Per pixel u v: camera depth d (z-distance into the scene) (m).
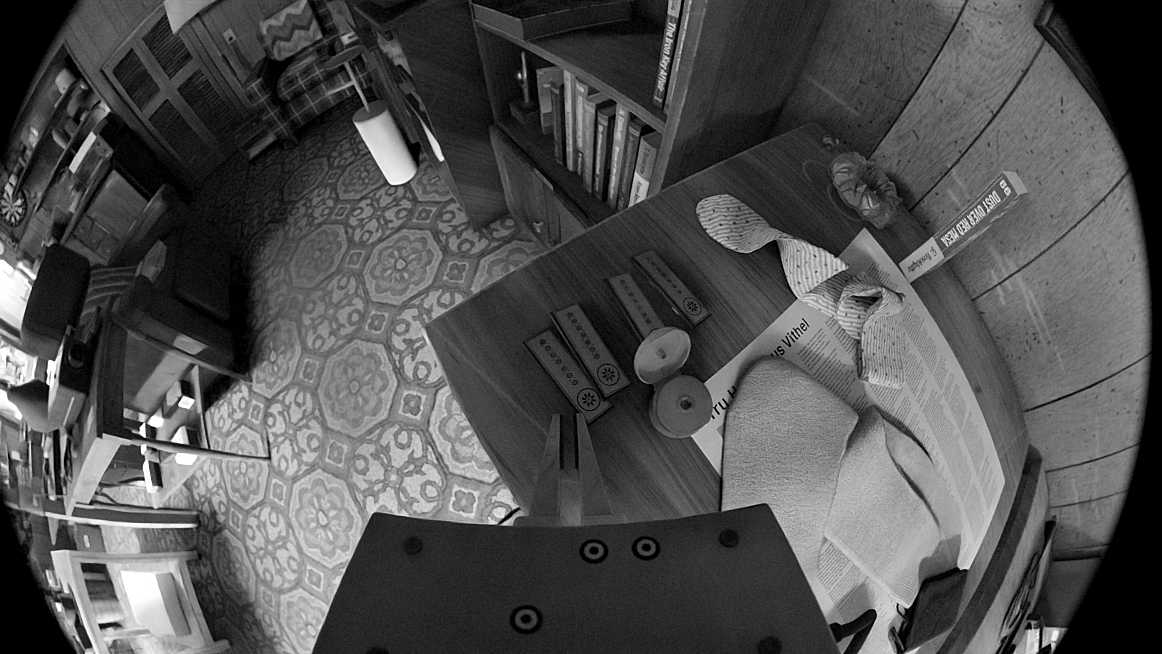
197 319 0.811
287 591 0.705
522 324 0.250
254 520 0.799
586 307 0.253
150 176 1.067
